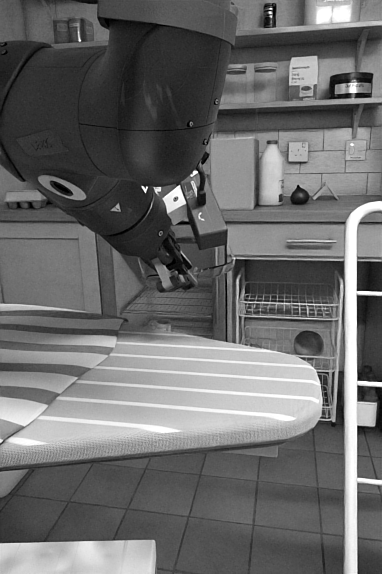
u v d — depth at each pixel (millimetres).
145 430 387
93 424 395
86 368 497
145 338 578
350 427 579
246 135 2164
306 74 1885
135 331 602
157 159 284
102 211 421
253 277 2348
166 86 255
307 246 1681
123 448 382
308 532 1388
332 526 1405
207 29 248
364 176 2114
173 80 255
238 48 2075
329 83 2048
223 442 393
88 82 279
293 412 407
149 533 1396
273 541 1356
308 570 1259
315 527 1403
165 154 283
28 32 2237
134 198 432
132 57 247
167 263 518
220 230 456
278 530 1395
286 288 2330
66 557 302
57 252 1886
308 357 1811
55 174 350
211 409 414
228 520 1438
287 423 399
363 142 2069
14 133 323
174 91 258
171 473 1657
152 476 1643
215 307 1766
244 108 1923
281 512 1465
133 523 1435
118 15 235
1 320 653
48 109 298
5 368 503
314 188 2169
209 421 396
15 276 1953
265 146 2161
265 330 2411
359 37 1918
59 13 2186
